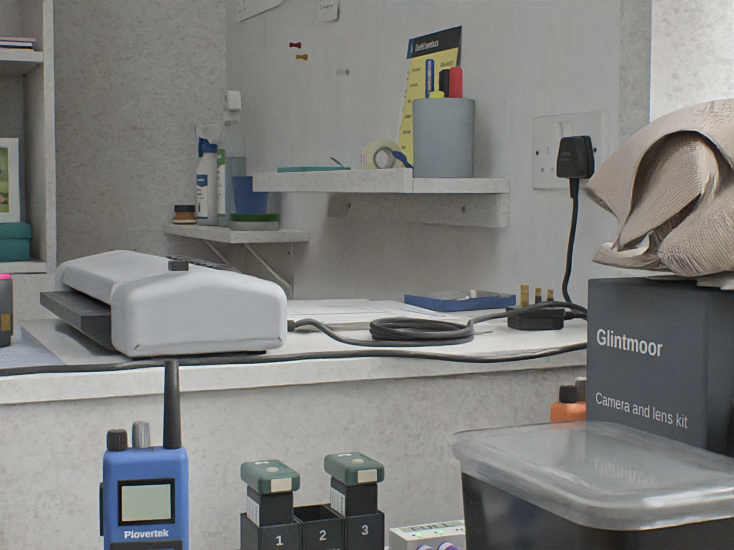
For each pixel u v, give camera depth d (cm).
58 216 248.3
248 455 92.6
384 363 95.7
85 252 251.0
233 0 254.4
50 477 86.6
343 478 80.3
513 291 147.8
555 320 114.0
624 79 125.4
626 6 124.7
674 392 73.1
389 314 118.5
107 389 86.8
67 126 247.9
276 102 229.8
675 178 69.1
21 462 85.7
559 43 136.8
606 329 79.4
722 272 72.3
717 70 124.6
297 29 217.9
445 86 150.6
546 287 140.6
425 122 146.9
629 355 77.1
